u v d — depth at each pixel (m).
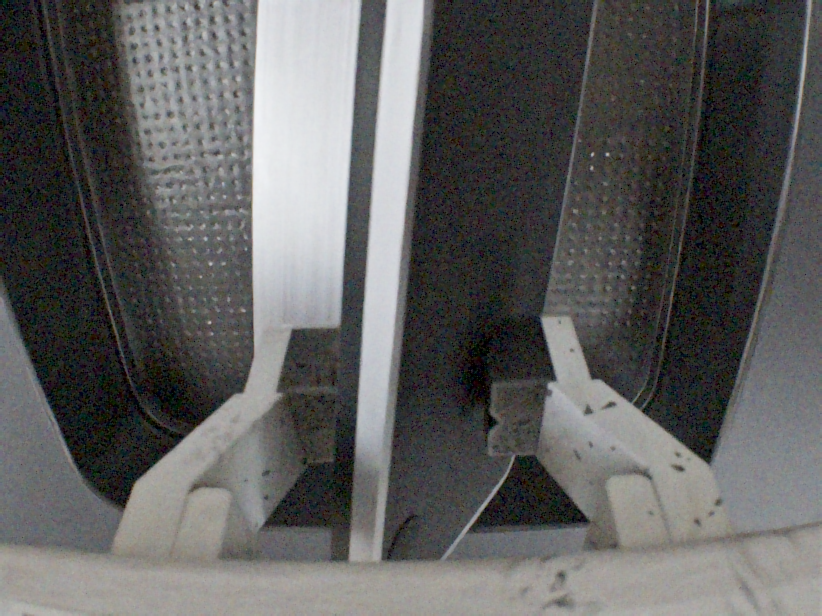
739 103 0.161
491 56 0.065
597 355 0.237
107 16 0.181
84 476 0.204
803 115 0.135
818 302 0.223
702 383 0.195
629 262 0.218
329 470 0.238
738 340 0.172
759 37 0.145
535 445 0.088
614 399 0.075
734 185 0.169
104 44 0.186
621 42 0.182
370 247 0.061
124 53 0.187
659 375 0.233
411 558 0.090
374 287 0.062
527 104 0.079
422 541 0.092
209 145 0.202
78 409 0.206
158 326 0.237
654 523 0.059
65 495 0.289
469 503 0.111
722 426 0.183
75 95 0.194
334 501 0.077
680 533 0.057
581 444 0.076
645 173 0.202
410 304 0.064
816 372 0.238
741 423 0.252
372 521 0.073
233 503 0.065
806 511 0.280
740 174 0.164
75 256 0.207
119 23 0.182
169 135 0.201
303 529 0.209
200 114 0.197
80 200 0.206
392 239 0.059
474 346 0.087
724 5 0.162
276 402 0.078
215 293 0.229
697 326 0.200
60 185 0.196
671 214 0.208
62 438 0.195
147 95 0.194
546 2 0.076
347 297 0.065
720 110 0.174
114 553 0.054
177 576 0.050
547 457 0.086
